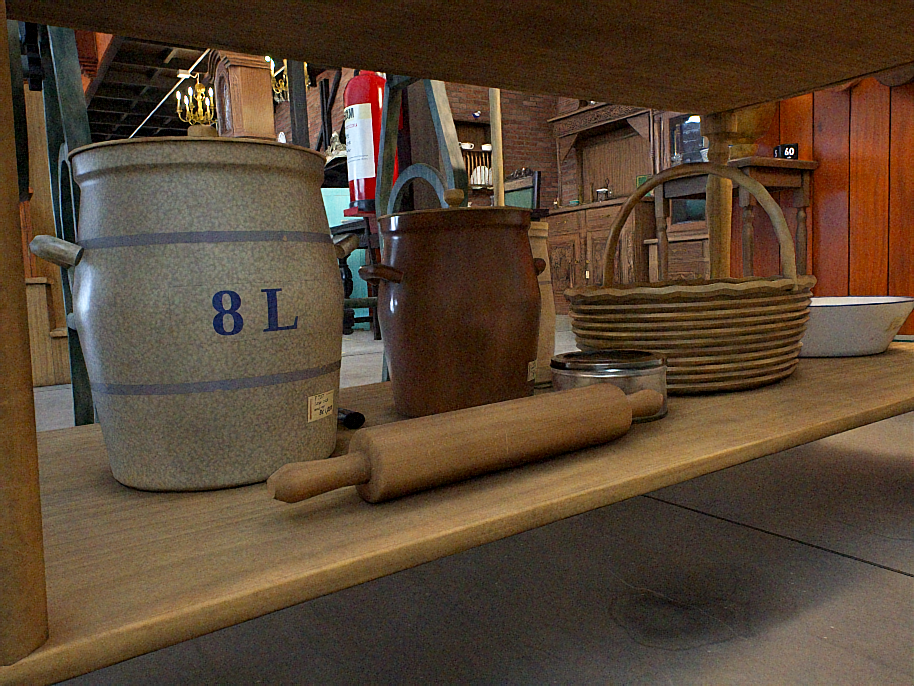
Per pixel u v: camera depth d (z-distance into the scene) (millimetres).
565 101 6274
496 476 548
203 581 381
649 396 665
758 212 2691
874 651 638
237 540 439
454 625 719
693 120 4818
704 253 4728
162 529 468
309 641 703
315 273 578
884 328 1084
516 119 6141
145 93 7550
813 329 1093
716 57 1079
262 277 538
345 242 660
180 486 546
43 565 325
